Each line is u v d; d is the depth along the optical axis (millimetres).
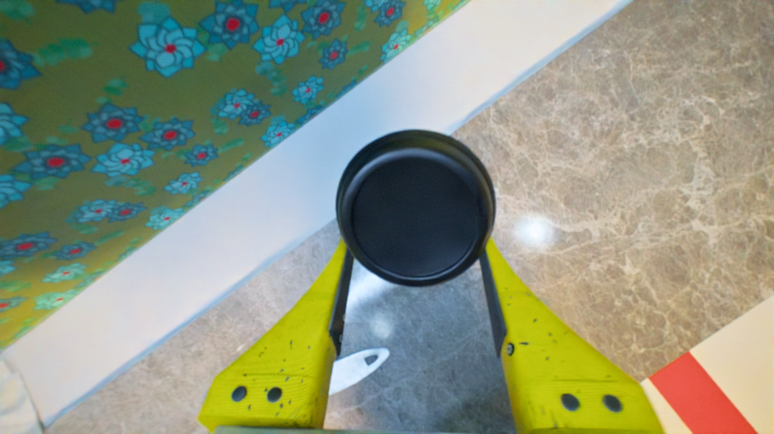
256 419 98
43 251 251
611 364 101
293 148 315
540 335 110
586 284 264
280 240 306
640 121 272
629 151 270
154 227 311
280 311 296
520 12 299
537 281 269
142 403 304
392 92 307
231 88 227
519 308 119
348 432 98
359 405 278
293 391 102
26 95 157
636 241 262
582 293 264
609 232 266
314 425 100
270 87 248
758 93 262
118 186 241
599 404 92
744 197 255
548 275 268
